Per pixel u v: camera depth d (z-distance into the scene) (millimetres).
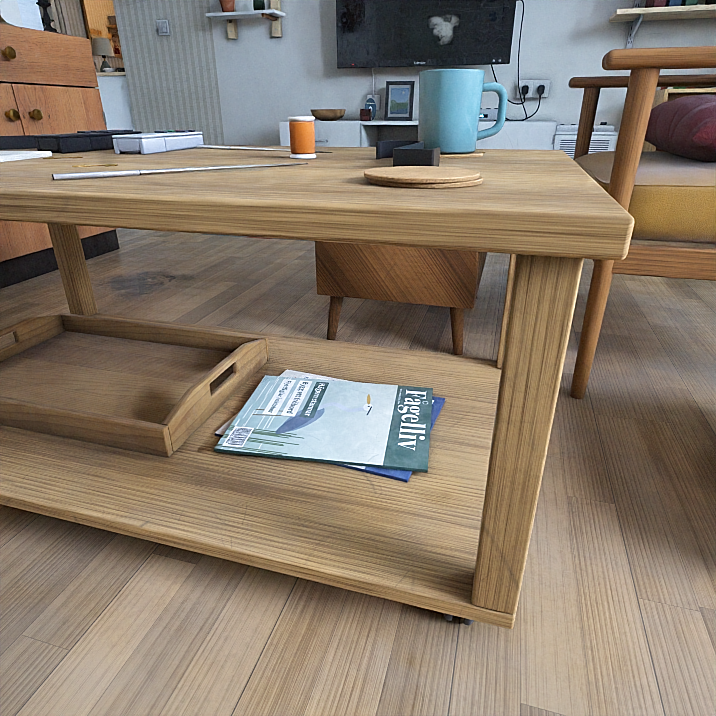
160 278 1717
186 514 574
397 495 602
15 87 1532
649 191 845
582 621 556
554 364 350
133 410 759
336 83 3120
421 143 606
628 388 1025
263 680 499
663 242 2174
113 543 659
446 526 557
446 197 346
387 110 2988
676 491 746
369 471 637
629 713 471
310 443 680
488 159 626
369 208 321
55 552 645
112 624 554
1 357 908
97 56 5477
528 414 371
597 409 953
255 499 596
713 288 1605
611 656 520
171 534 548
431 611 568
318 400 782
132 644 533
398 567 507
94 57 5520
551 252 301
